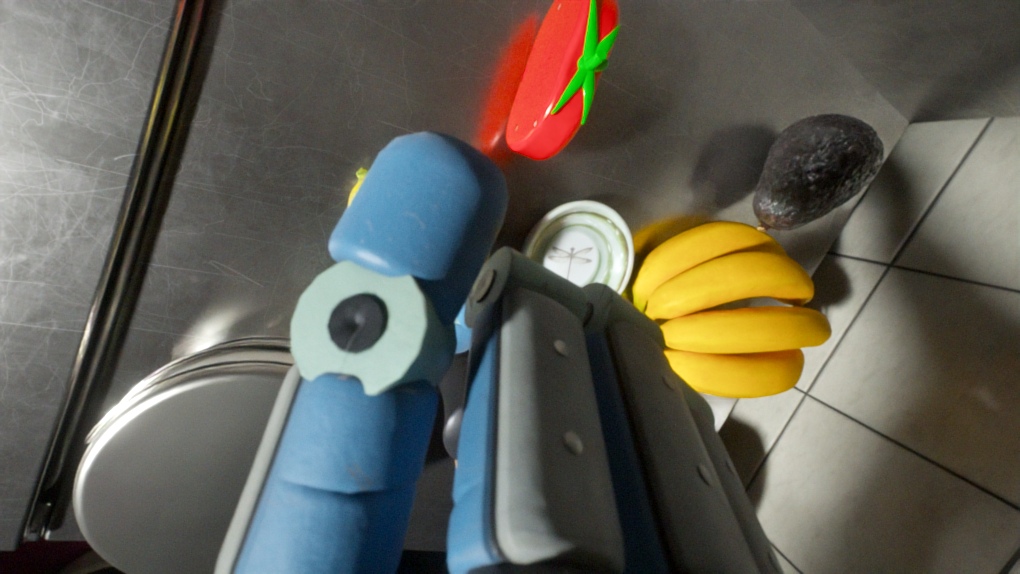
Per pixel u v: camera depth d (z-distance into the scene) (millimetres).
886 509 350
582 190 300
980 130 381
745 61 309
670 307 299
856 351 401
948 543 317
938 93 335
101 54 190
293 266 253
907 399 360
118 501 196
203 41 208
